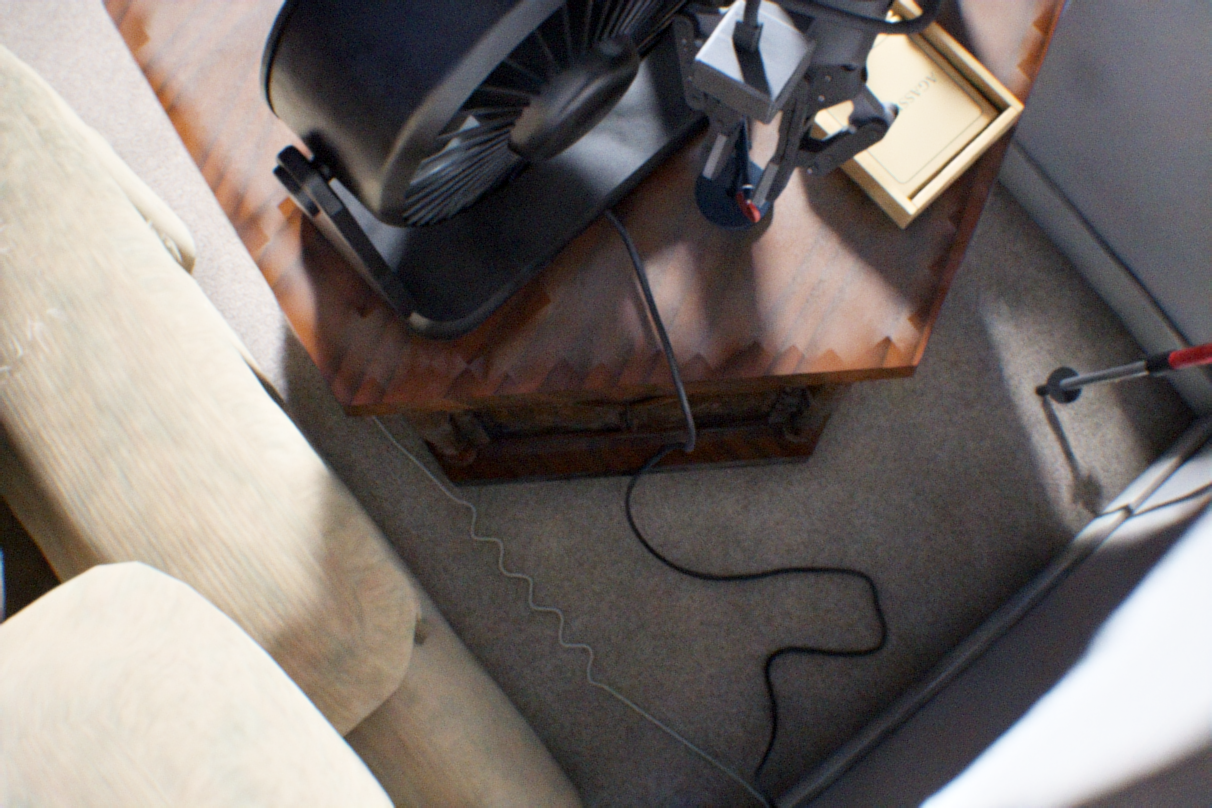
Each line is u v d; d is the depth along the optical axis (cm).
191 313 78.9
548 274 81.9
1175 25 92.4
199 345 77.3
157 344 75.1
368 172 62.0
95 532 71.4
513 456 122.9
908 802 90.2
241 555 71.2
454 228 80.1
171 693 43.6
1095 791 62.9
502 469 124.1
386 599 74.9
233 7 86.2
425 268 79.7
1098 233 125.9
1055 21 84.9
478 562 128.4
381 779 77.7
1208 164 101.0
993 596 126.7
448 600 127.7
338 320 81.6
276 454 75.6
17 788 37.4
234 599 70.8
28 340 73.7
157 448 72.2
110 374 73.2
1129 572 100.6
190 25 86.0
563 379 80.6
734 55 57.6
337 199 65.7
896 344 80.7
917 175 81.0
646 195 82.8
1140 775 59.8
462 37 56.3
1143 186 112.6
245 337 133.3
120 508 71.5
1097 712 74.9
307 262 82.4
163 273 79.5
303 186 64.1
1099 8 99.9
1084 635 94.4
